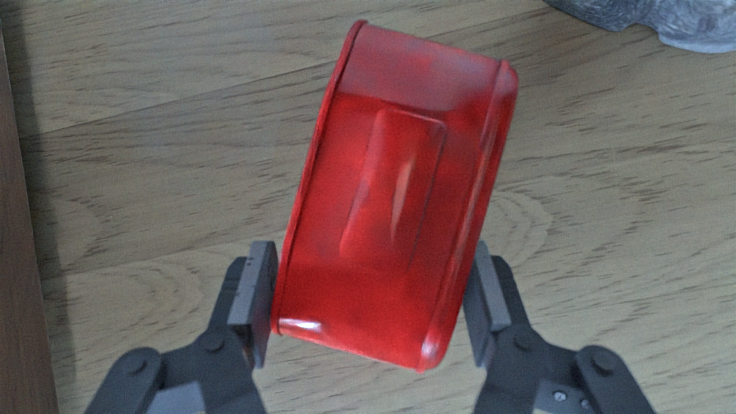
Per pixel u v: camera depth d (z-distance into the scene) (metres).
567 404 0.116
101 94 0.263
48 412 0.225
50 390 0.229
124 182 0.259
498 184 0.233
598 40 0.230
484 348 0.130
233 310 0.126
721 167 0.220
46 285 0.262
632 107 0.226
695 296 0.219
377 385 0.236
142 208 0.257
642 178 0.224
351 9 0.246
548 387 0.115
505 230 0.231
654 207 0.223
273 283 0.149
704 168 0.221
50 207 0.264
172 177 0.255
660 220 0.222
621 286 0.223
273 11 0.252
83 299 0.259
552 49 0.232
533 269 0.229
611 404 0.103
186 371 0.116
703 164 0.221
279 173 0.248
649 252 0.222
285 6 0.251
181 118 0.256
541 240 0.229
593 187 0.227
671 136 0.223
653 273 0.222
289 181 0.247
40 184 0.265
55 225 0.263
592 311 0.224
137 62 0.261
